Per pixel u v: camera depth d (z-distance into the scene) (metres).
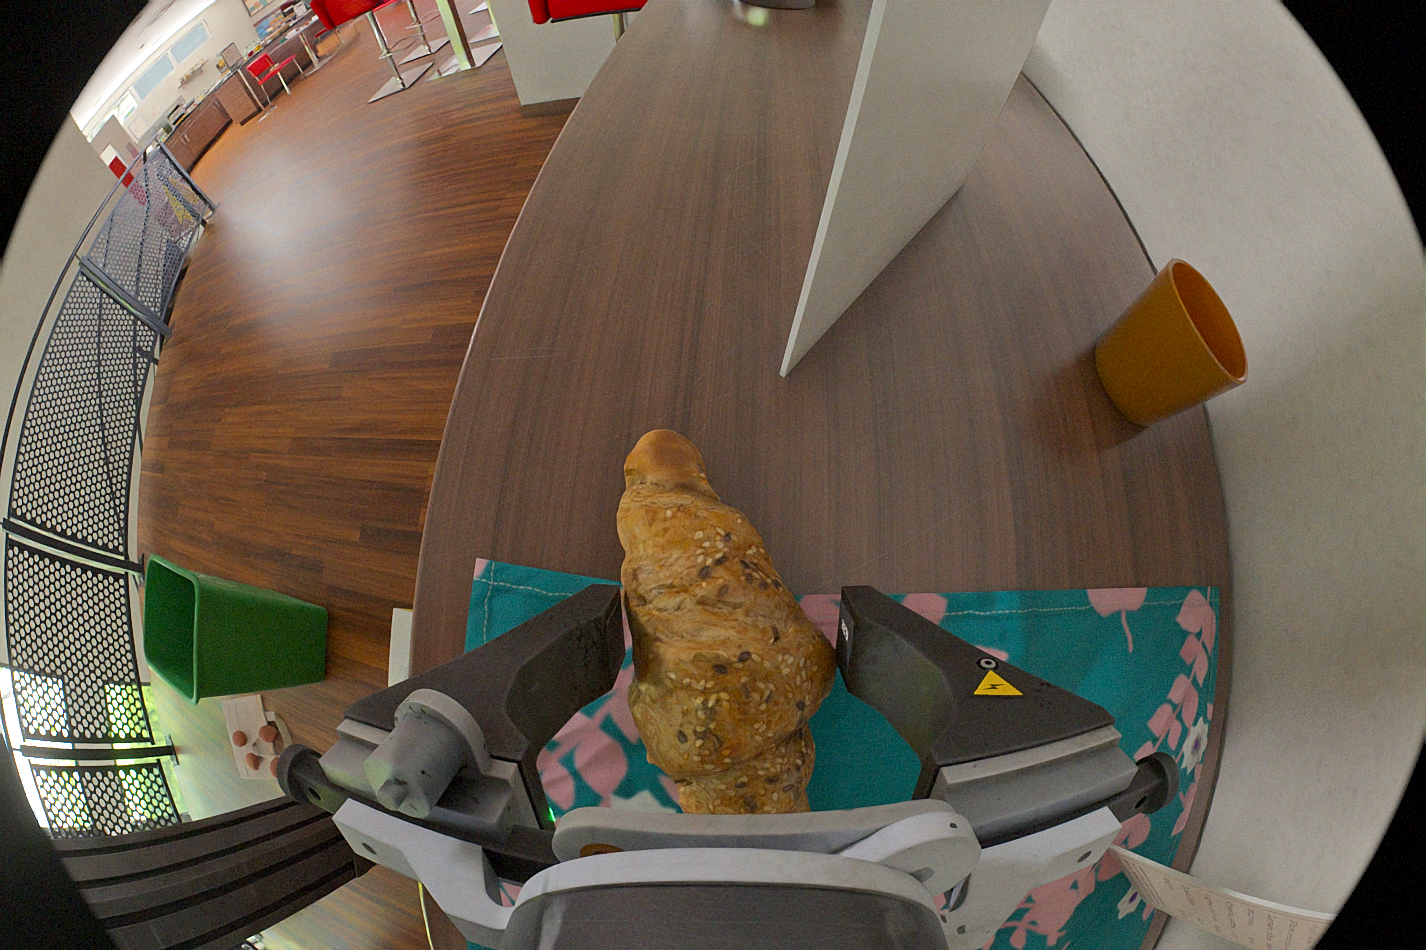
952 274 0.207
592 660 0.118
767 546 0.171
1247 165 0.095
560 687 0.107
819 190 0.220
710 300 0.198
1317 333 0.083
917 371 0.191
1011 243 0.217
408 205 1.407
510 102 1.601
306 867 0.157
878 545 0.171
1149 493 0.178
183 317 1.364
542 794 0.070
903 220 0.168
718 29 0.290
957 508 0.175
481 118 1.571
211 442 1.144
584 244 0.208
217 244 1.521
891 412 0.185
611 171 0.224
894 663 0.107
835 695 0.156
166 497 1.079
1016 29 0.090
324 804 0.054
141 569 0.977
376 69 2.030
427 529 0.171
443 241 1.334
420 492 1.100
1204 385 0.198
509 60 1.230
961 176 0.206
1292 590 0.113
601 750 0.150
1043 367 0.194
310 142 1.732
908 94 0.080
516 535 0.171
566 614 0.118
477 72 1.756
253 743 0.849
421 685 0.080
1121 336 0.203
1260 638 0.134
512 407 0.184
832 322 0.193
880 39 0.054
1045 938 0.111
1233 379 0.169
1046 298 0.206
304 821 0.186
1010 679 0.081
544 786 0.146
